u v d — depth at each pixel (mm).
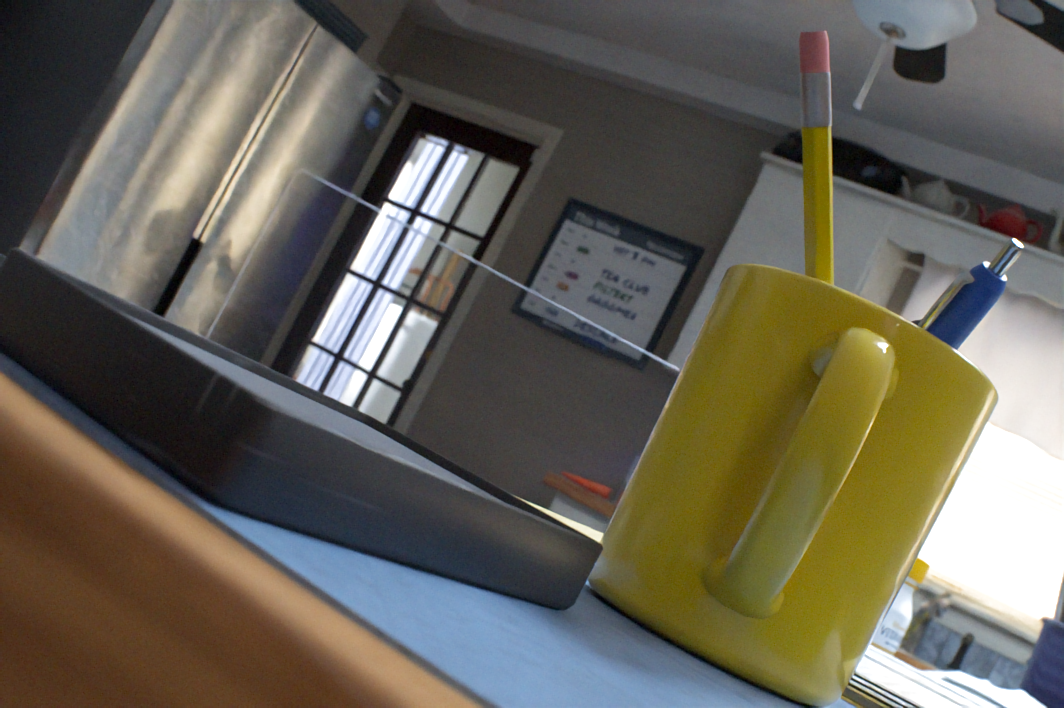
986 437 3764
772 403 297
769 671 289
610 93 4755
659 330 4347
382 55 5200
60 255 2887
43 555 143
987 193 3852
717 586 284
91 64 2942
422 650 141
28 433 153
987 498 3709
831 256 304
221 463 162
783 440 293
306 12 3475
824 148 296
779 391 297
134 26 2909
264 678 124
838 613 293
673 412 320
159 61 2905
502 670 154
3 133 3027
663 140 4587
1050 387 3590
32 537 144
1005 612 3620
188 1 2904
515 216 4762
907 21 2438
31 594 142
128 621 134
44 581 141
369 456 182
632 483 324
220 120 3125
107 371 179
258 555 152
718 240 4366
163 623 131
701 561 294
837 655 297
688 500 301
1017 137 3599
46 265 209
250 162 3269
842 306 295
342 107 3459
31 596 142
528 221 4748
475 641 165
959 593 3653
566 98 4840
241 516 167
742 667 289
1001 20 2995
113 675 133
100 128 2852
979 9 3003
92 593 137
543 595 237
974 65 3310
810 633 291
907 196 3802
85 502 143
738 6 3763
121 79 2869
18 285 196
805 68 293
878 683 403
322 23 3542
